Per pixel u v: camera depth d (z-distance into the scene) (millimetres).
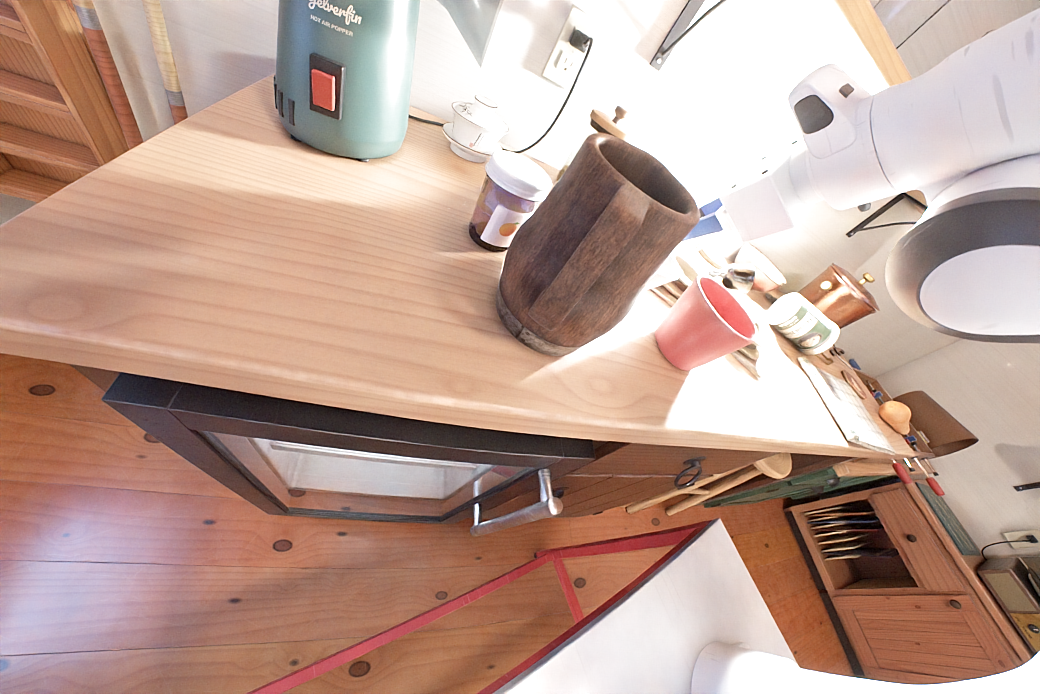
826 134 227
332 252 272
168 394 235
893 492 1297
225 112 317
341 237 287
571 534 1147
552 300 219
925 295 175
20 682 457
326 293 246
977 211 148
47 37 349
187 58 442
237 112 326
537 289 254
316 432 280
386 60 298
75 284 165
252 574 705
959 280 156
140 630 564
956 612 1039
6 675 454
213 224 233
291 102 302
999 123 152
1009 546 1150
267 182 285
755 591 477
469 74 514
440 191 407
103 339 158
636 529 1275
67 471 640
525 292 264
